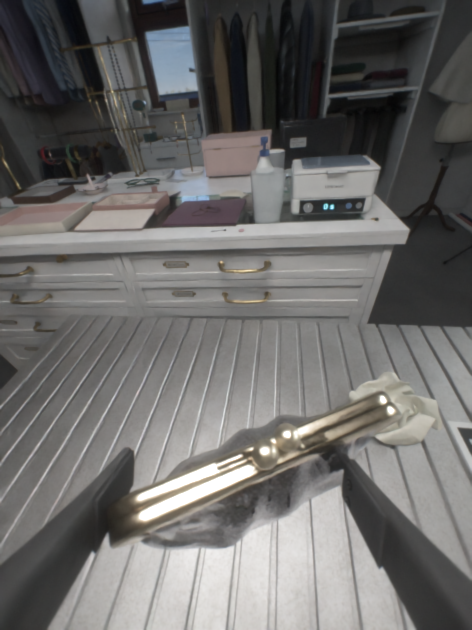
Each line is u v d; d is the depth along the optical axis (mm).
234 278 734
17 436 503
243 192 890
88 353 658
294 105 2320
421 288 1872
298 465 80
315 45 2060
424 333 620
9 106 2153
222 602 316
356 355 584
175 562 347
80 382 590
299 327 677
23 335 1010
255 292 767
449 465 406
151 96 2493
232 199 821
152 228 716
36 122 2371
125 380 594
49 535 58
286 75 1796
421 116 2284
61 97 2240
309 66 1735
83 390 573
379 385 507
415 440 412
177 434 480
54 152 1145
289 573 331
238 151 1007
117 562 352
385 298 1820
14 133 2197
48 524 61
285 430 67
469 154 2430
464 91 1813
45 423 519
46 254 724
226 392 539
